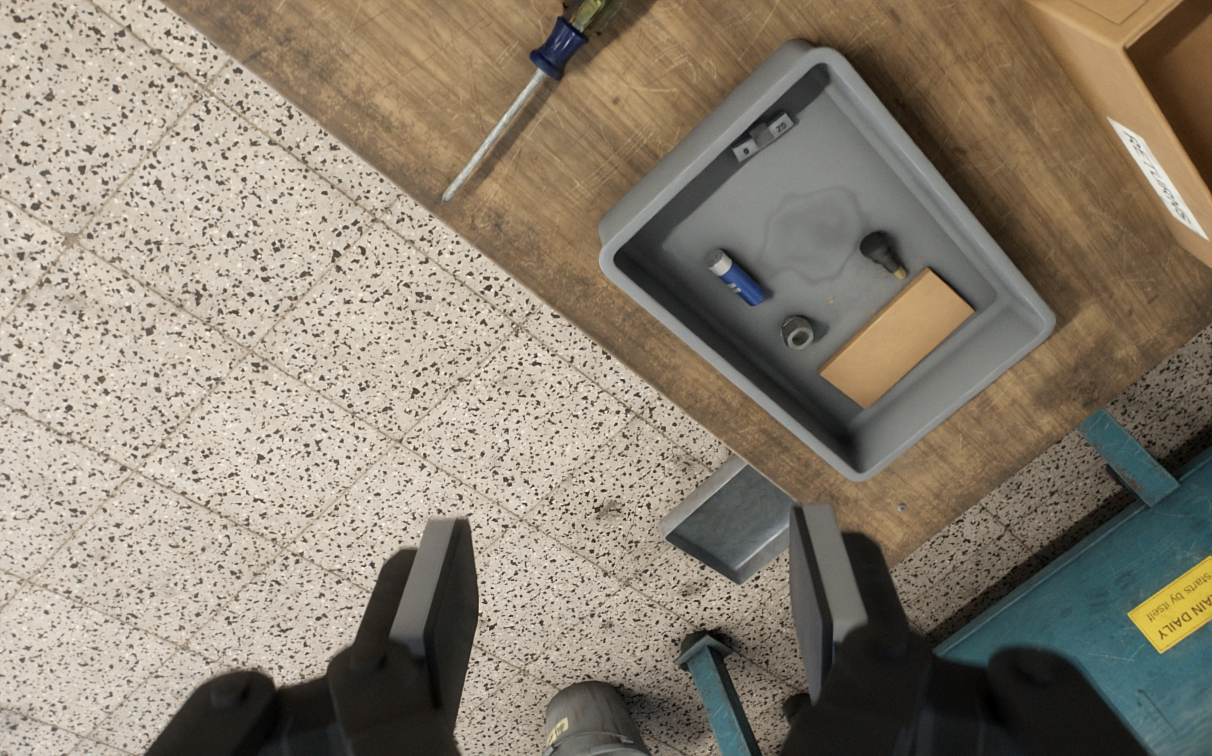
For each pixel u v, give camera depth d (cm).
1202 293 87.9
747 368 78.3
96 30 141.0
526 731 241.5
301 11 60.5
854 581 17.0
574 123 67.8
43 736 210.2
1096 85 69.2
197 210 157.6
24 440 172.7
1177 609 167.3
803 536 18.2
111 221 155.7
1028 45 71.7
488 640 222.2
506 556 210.0
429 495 197.2
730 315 78.2
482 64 64.4
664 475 207.0
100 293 161.5
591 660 232.7
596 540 212.9
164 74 146.0
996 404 89.9
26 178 149.7
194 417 177.2
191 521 188.9
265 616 205.1
